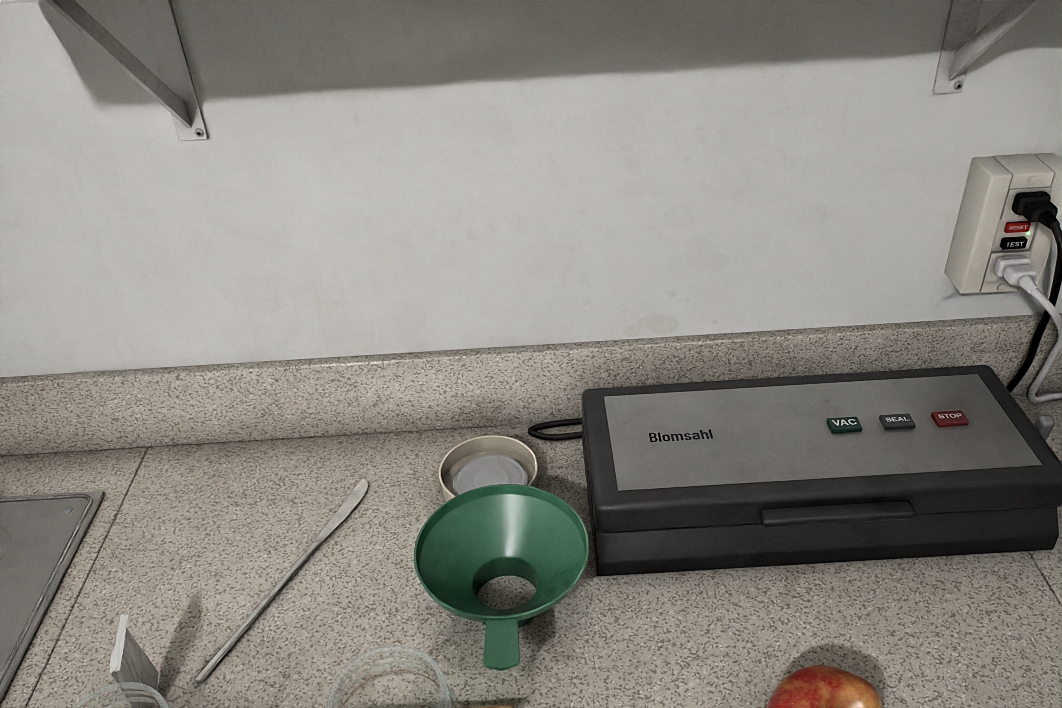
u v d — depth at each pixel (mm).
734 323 867
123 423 895
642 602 726
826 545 737
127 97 720
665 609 720
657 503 710
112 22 686
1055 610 700
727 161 768
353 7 685
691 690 660
